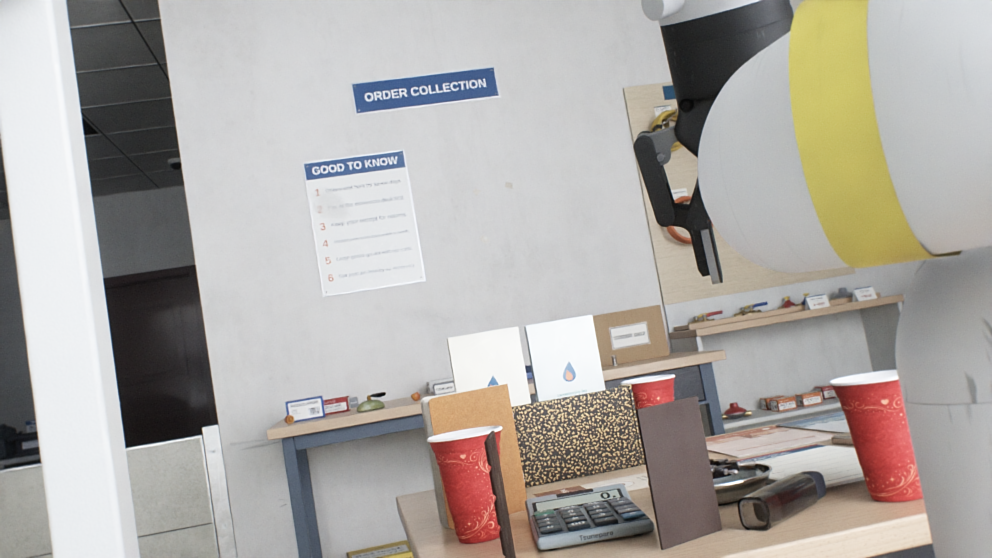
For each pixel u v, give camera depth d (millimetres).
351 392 3670
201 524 3549
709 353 3144
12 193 432
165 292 7830
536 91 3917
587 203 3894
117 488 429
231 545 3541
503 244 3824
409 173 3801
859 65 281
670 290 3882
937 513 389
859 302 3667
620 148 3942
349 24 3836
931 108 257
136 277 7662
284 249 3696
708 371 3179
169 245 7743
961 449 370
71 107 453
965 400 366
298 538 2928
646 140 553
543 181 3878
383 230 3754
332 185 3745
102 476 424
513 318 3795
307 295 3688
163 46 4694
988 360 359
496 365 1231
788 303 3873
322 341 3676
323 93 3788
